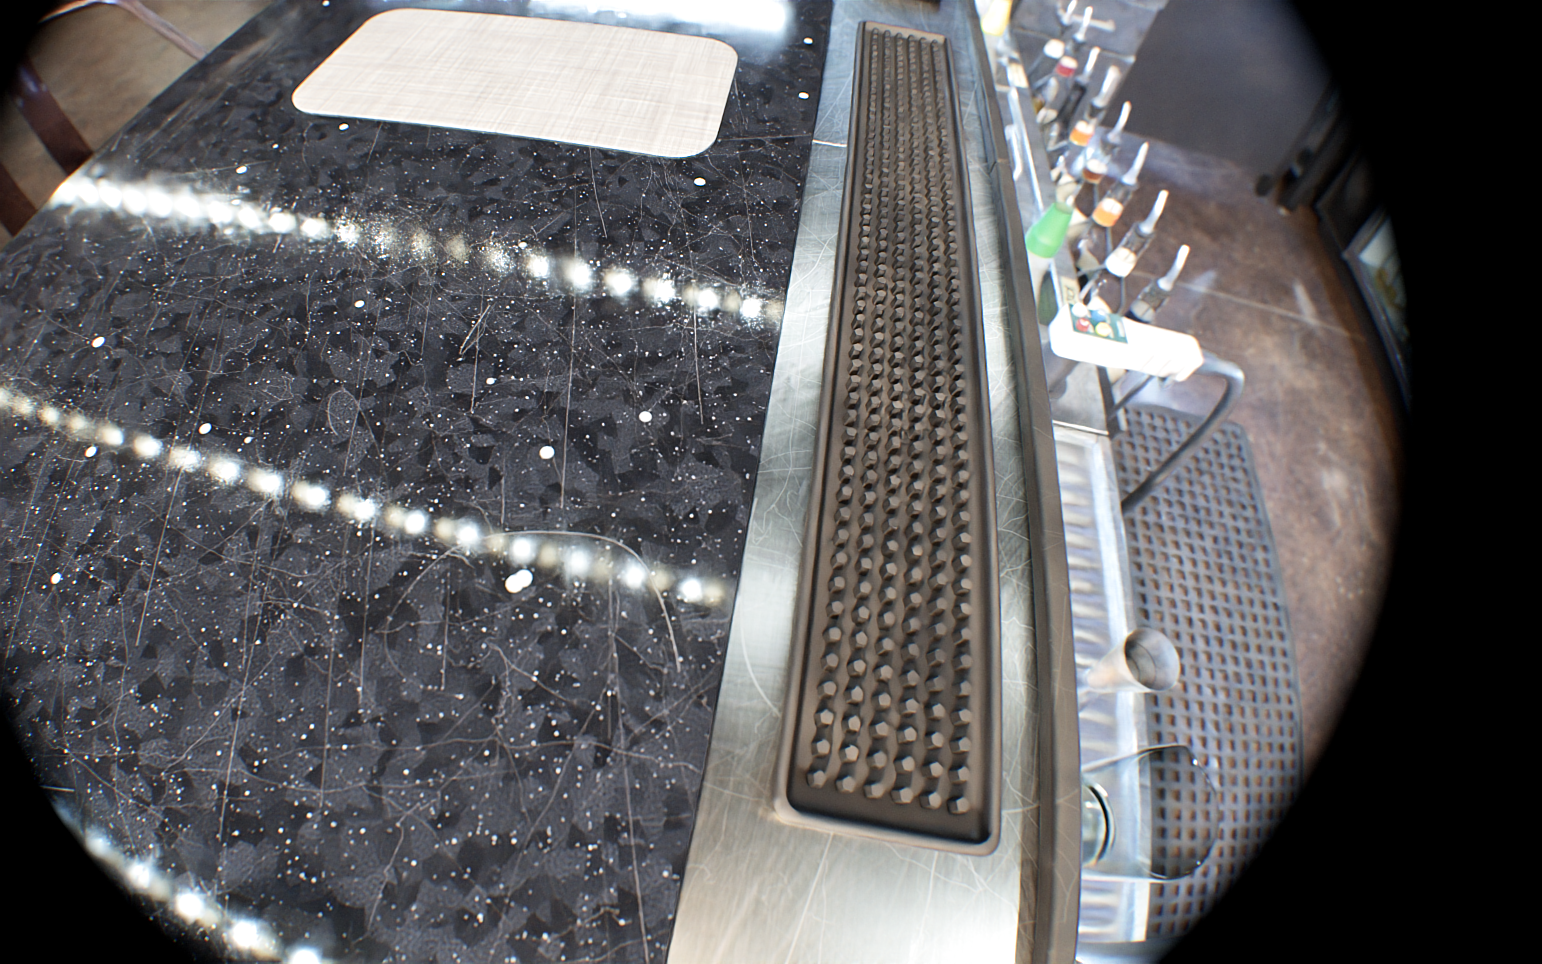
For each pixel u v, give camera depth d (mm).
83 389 290
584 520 265
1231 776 1121
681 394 303
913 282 361
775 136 424
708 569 255
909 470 293
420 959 177
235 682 221
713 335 324
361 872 190
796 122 435
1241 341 1807
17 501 254
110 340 308
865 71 500
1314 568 1385
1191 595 1338
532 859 196
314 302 326
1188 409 1648
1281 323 1867
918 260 365
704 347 319
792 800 218
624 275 345
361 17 510
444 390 298
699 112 434
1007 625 260
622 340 320
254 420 285
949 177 415
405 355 309
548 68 461
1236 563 1383
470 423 289
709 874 207
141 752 203
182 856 186
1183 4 1819
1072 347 632
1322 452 1585
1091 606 573
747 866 209
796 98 453
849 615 257
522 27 497
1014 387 331
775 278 348
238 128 415
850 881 207
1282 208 2209
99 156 399
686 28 507
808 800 218
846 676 243
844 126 460
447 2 526
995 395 327
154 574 241
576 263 349
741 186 392
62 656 219
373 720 218
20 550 241
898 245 372
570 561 255
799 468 299
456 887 190
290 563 248
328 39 488
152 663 222
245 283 333
